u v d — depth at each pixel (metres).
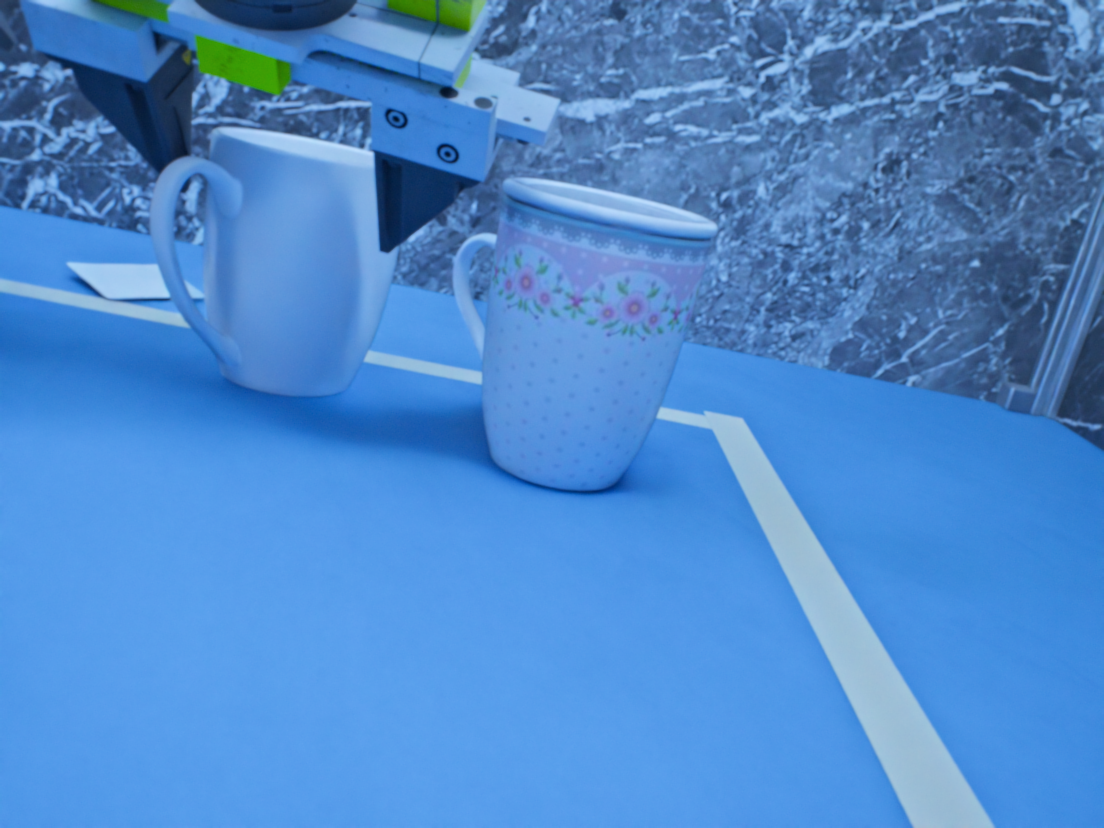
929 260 0.711
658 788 0.229
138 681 0.227
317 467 0.365
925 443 0.586
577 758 0.233
